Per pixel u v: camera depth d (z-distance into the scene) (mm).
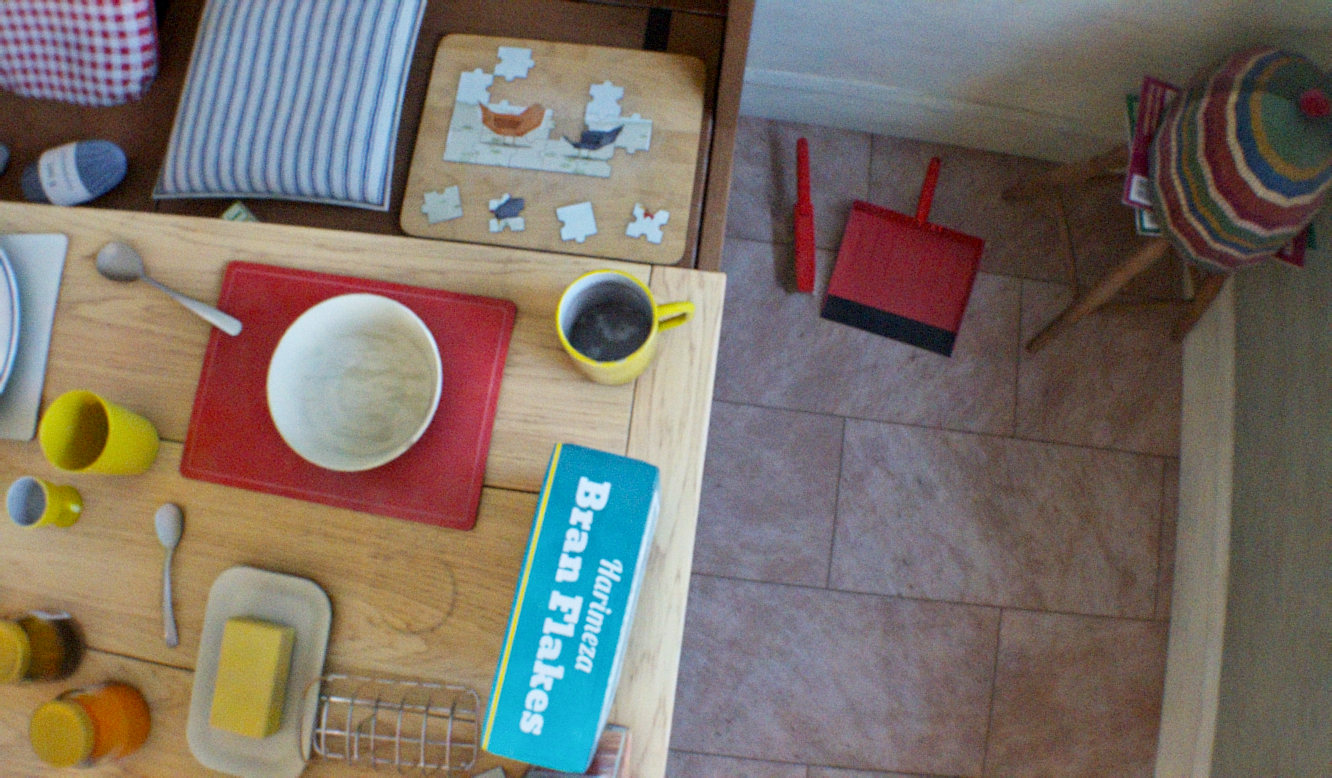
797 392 1644
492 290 883
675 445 860
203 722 802
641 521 561
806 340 1659
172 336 873
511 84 1244
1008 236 1698
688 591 1584
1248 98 1057
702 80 1248
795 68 1571
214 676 811
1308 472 1264
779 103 1668
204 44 1176
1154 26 1272
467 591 836
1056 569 1595
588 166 1222
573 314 842
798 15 1410
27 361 860
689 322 880
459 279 885
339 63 1170
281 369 809
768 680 1560
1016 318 1672
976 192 1712
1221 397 1517
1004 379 1652
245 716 772
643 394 868
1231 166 1068
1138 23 1274
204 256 887
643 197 1218
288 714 808
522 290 884
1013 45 1396
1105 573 1595
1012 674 1564
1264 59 1074
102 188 1190
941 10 1338
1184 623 1532
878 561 1595
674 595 837
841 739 1544
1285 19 1179
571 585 554
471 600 834
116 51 1187
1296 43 1226
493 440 859
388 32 1188
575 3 1276
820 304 1671
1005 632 1576
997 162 1724
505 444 859
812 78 1585
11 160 1232
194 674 818
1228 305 1534
